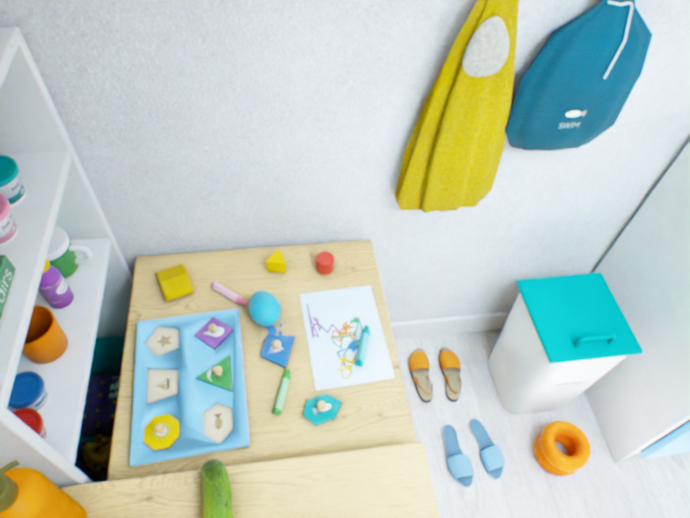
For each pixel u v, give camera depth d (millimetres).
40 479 614
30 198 780
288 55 807
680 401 1140
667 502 1335
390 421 910
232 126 896
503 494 1324
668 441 1215
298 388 938
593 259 1400
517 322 1303
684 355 1119
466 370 1531
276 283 1076
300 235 1150
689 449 1296
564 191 1159
